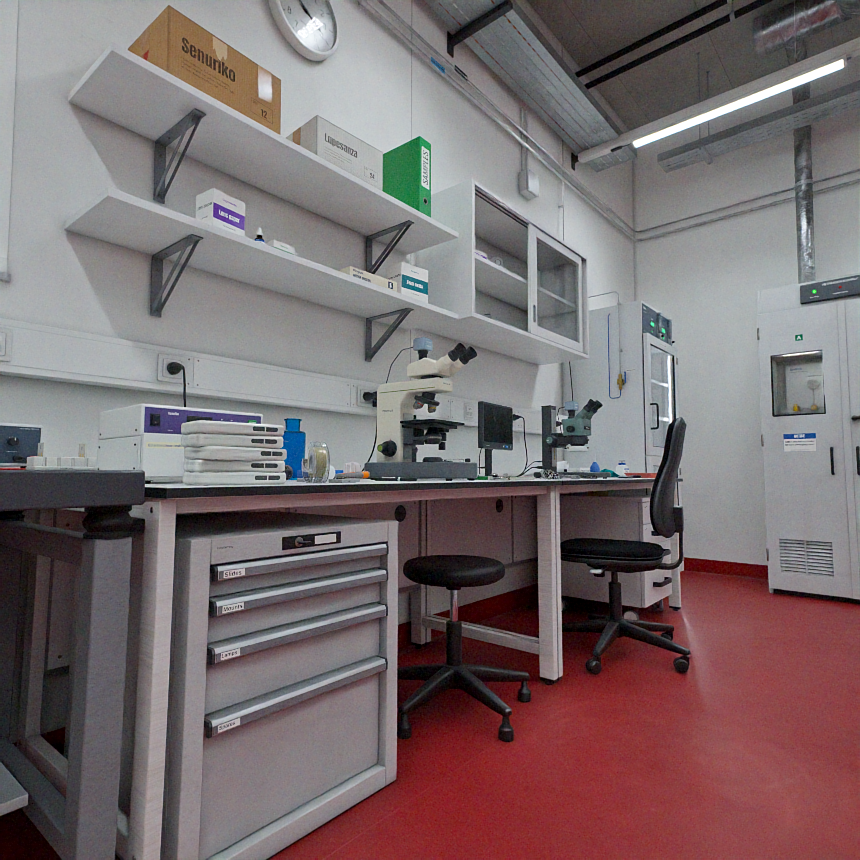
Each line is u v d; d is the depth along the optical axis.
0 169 1.457
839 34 3.968
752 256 4.370
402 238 2.457
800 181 3.965
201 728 1.048
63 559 1.053
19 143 1.494
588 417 2.761
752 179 4.405
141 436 1.270
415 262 2.692
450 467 1.810
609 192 4.590
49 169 1.542
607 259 4.503
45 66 1.550
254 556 1.146
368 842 1.199
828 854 1.185
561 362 3.815
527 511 3.238
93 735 0.927
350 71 2.421
